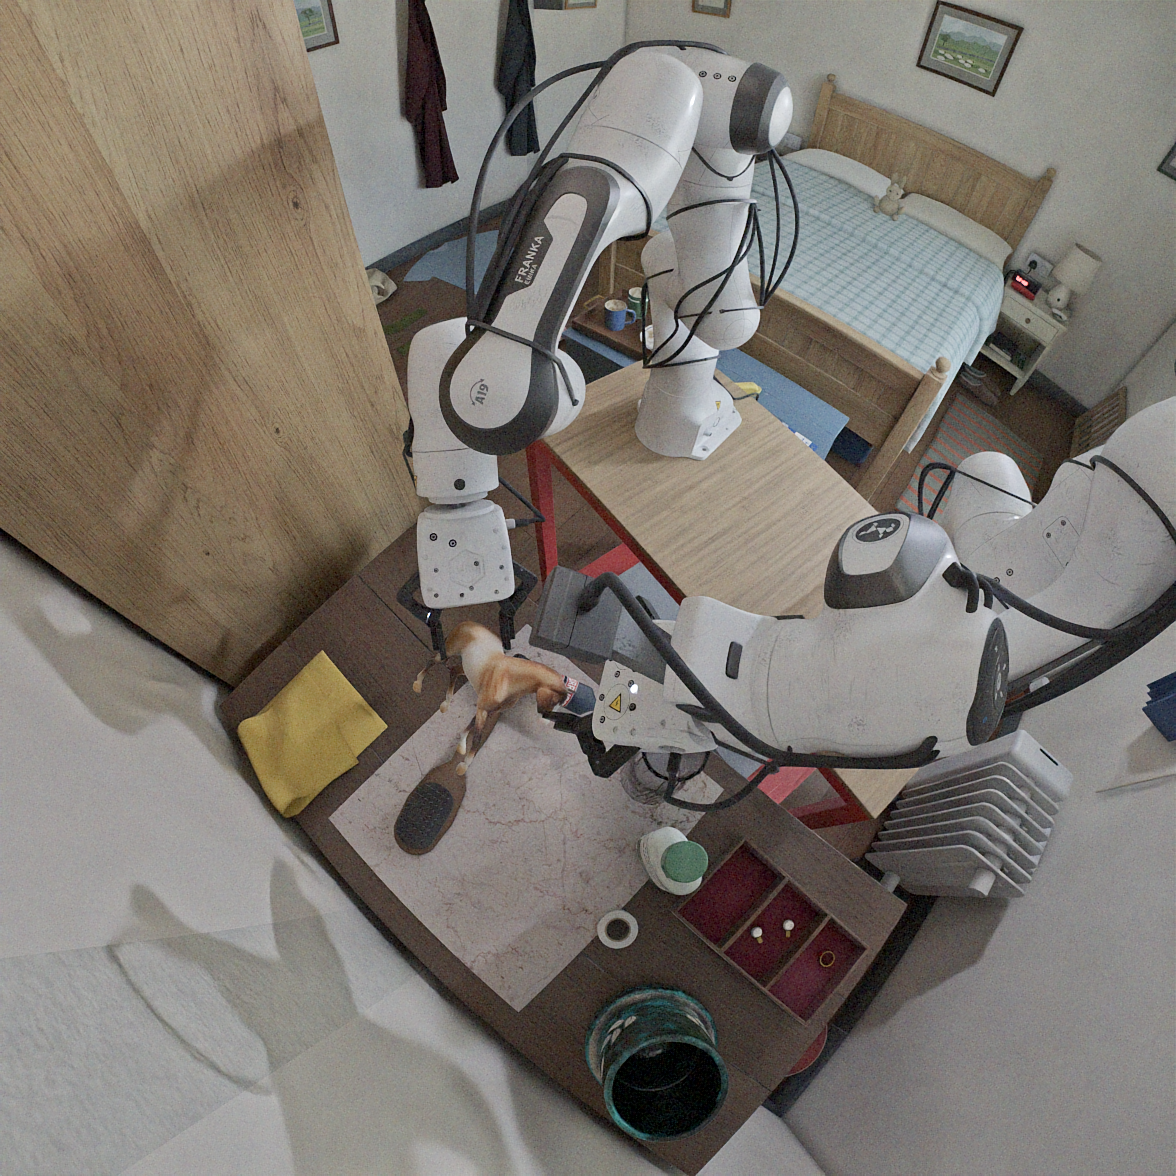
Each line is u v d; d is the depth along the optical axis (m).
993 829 0.963
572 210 0.365
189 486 0.579
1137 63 1.171
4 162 0.222
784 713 0.298
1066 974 0.687
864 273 1.816
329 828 0.642
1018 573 0.465
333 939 0.476
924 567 0.286
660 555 0.915
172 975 0.240
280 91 0.352
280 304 0.531
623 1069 0.487
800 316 1.648
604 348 1.833
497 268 0.377
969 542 0.529
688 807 0.350
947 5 1.491
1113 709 1.086
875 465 1.838
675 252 0.717
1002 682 0.244
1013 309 2.206
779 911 0.562
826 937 0.543
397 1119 0.280
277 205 0.442
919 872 1.207
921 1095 0.752
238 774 0.628
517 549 1.982
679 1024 0.414
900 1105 0.773
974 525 0.529
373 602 0.798
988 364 2.682
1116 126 1.397
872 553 0.308
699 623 0.307
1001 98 1.672
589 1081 0.500
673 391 0.890
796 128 2.564
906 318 1.679
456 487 0.515
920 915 1.311
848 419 1.713
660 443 0.998
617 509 0.956
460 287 2.779
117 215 0.320
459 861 0.631
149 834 0.342
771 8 2.026
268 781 0.632
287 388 0.620
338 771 0.673
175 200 0.354
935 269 1.849
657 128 0.363
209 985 0.262
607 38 2.613
